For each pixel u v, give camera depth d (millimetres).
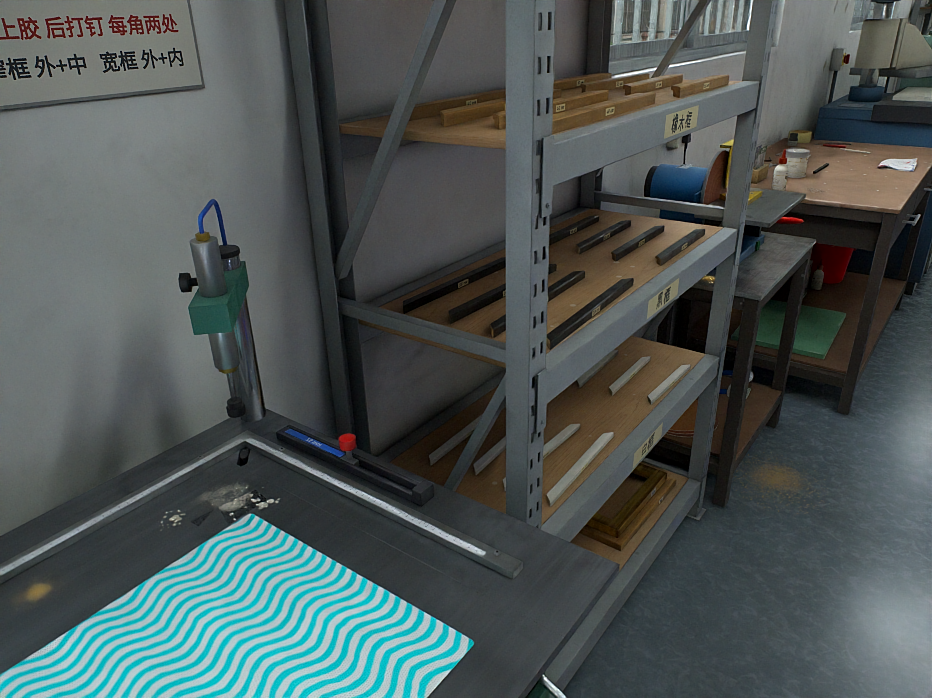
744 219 1802
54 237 905
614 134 1093
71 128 890
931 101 3552
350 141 1211
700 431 2058
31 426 939
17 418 922
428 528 793
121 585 740
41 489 971
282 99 1133
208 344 1133
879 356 3133
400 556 768
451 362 1708
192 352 1113
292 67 1120
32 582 748
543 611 692
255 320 1198
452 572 744
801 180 2765
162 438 1107
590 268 1541
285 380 1286
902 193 2536
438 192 1510
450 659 642
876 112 3516
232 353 884
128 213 975
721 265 1840
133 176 968
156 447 1102
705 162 2825
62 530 808
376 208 1369
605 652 1736
